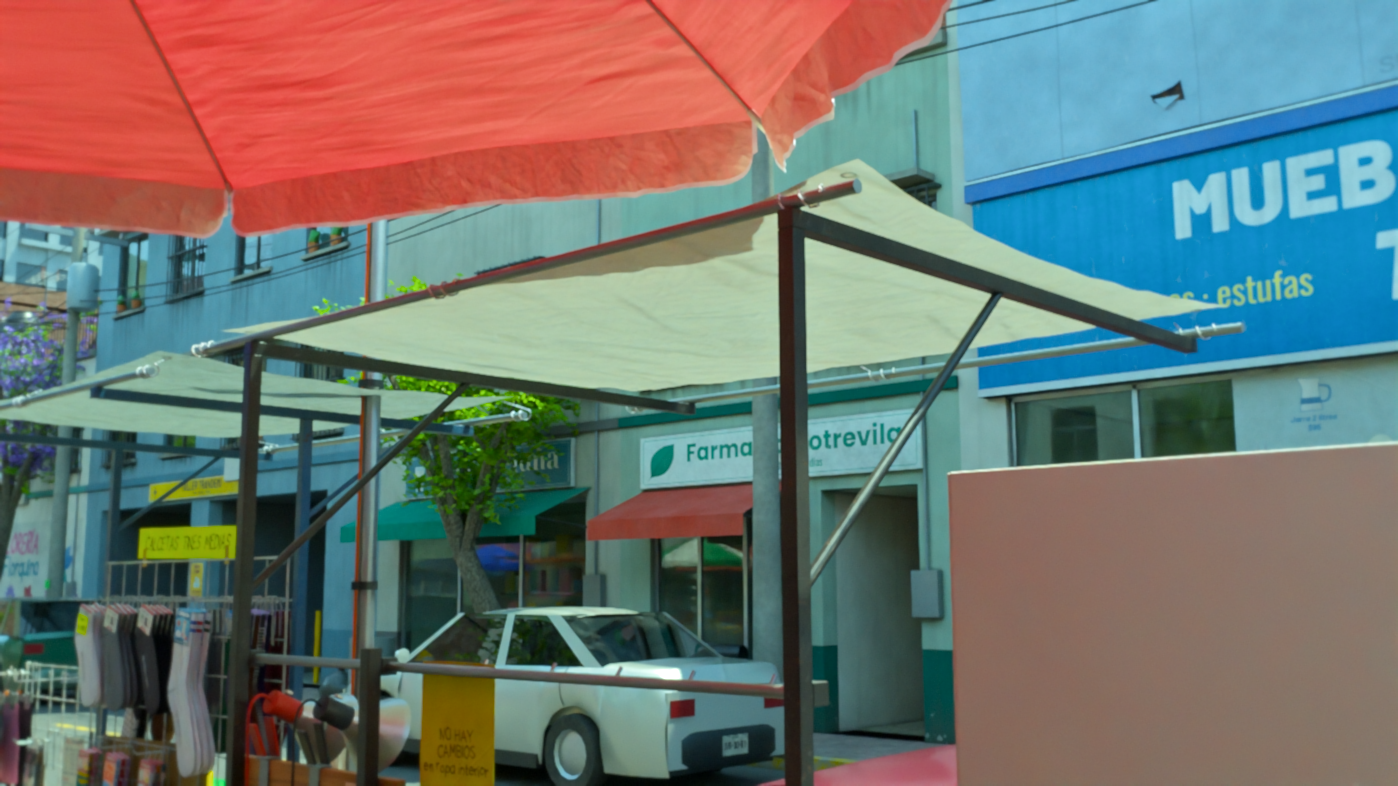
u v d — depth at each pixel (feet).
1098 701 2.920
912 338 8.251
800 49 5.644
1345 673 2.599
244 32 7.155
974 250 6.288
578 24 6.398
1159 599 2.856
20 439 12.479
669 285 6.821
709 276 6.657
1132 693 2.873
